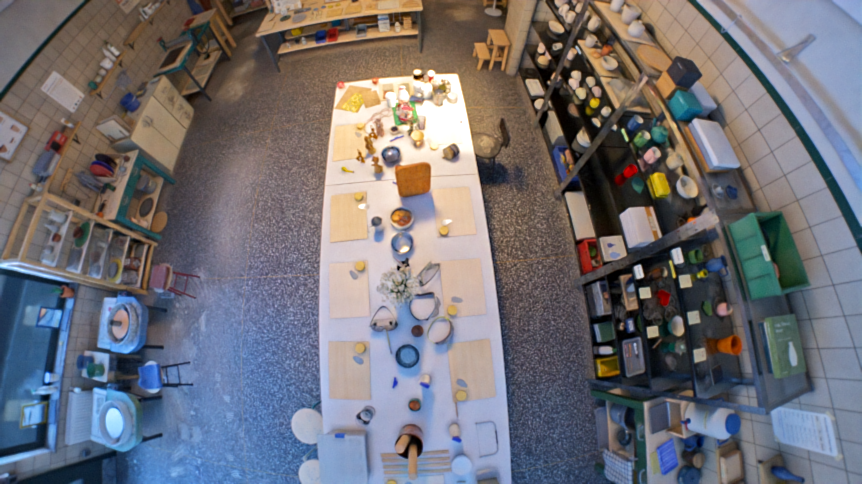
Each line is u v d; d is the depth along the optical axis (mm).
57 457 1481
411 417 1693
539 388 2396
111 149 2573
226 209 3140
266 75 3971
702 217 1147
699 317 1269
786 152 866
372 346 1860
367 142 2234
